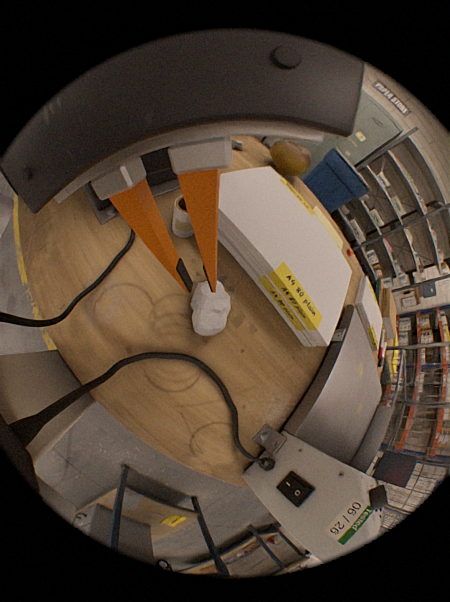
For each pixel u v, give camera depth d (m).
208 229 0.068
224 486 0.757
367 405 0.262
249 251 0.178
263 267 0.181
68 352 0.101
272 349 0.206
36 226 0.086
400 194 0.958
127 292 0.145
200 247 0.079
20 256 0.421
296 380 0.214
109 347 0.126
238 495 0.762
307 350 0.234
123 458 0.554
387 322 0.633
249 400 0.178
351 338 0.246
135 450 0.617
